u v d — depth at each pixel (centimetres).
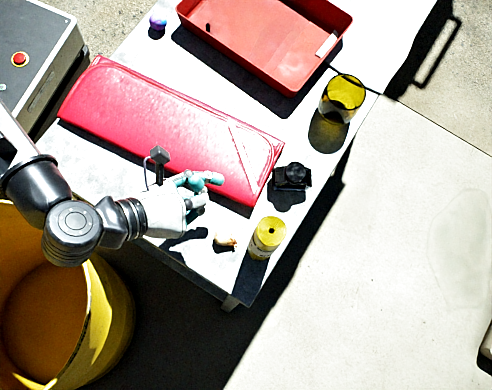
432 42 177.2
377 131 164.9
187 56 96.4
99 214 61.9
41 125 143.5
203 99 94.0
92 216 61.0
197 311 142.8
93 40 165.1
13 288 137.4
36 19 137.1
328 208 155.5
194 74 95.4
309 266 149.6
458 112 169.8
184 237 86.0
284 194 90.0
